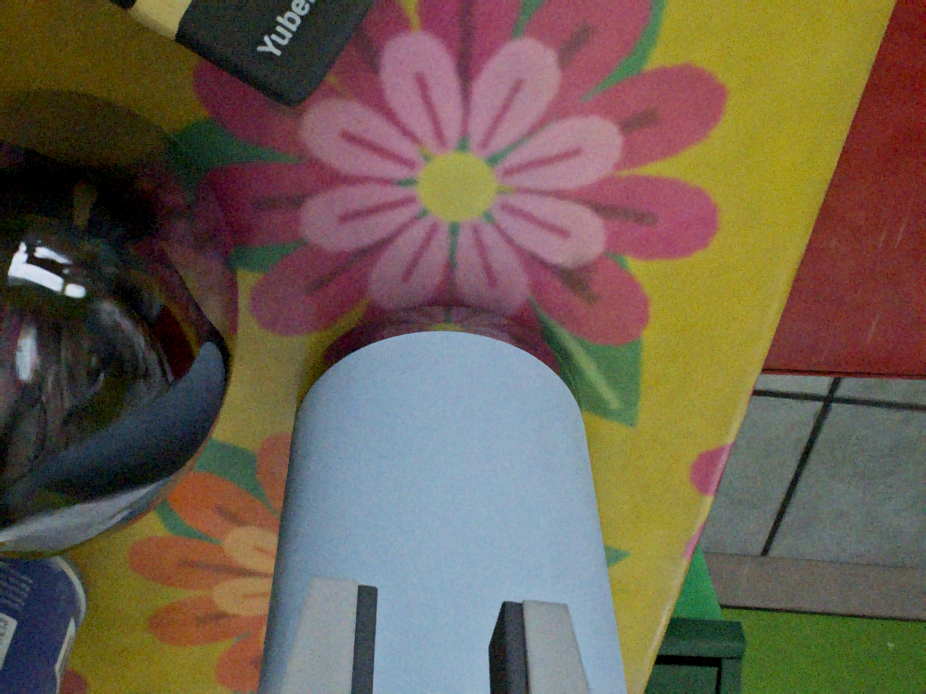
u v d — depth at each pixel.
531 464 0.262
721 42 0.268
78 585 0.370
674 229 0.299
